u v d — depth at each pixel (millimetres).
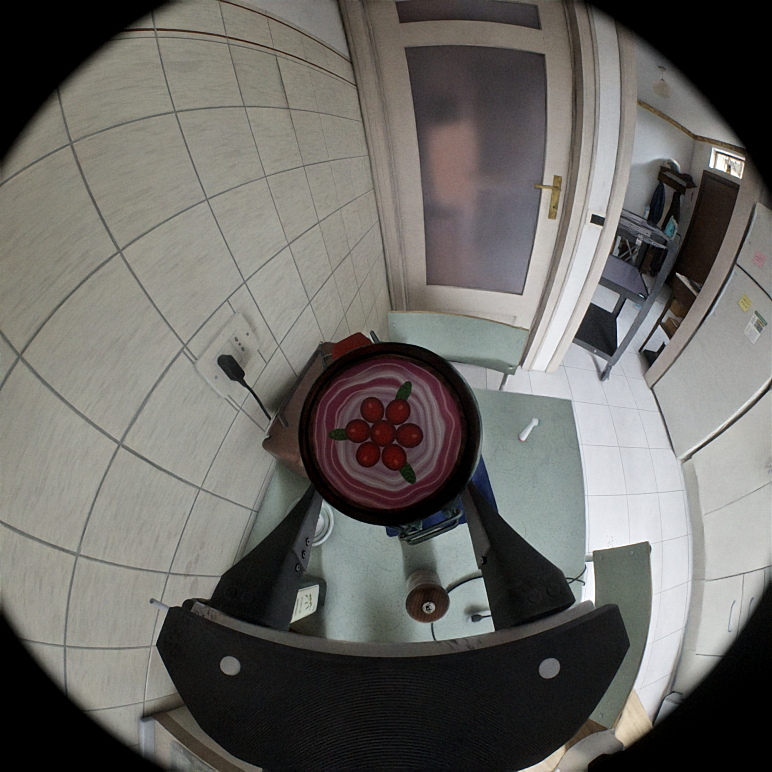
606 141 345
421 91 495
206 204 231
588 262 791
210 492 315
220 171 227
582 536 296
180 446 263
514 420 470
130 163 103
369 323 1013
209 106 145
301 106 307
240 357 358
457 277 1198
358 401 100
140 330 194
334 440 99
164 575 200
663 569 471
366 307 951
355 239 750
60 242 72
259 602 50
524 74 302
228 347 330
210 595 273
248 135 237
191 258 240
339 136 490
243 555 368
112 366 164
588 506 865
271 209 358
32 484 61
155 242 182
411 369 98
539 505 356
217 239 271
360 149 639
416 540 90
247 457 402
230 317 334
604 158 406
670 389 903
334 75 342
